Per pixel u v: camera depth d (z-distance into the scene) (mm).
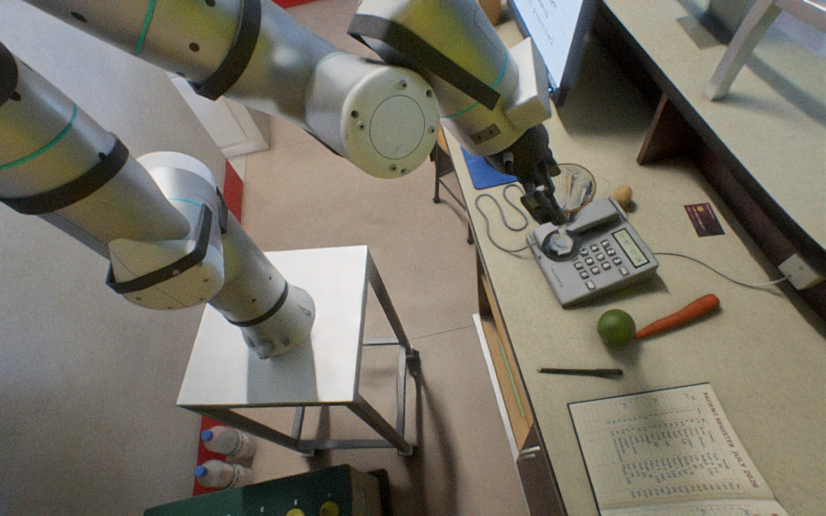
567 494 676
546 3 997
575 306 841
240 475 1389
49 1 329
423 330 1669
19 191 384
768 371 732
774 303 791
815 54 779
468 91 396
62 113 380
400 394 1348
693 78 796
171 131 1658
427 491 1373
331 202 2101
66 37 1244
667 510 642
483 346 1517
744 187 683
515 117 428
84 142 395
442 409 1502
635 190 969
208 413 894
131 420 1125
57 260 1017
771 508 635
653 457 680
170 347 1353
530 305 855
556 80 996
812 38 2224
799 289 767
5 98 344
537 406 752
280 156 2332
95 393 1035
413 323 1691
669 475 663
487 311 1544
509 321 842
